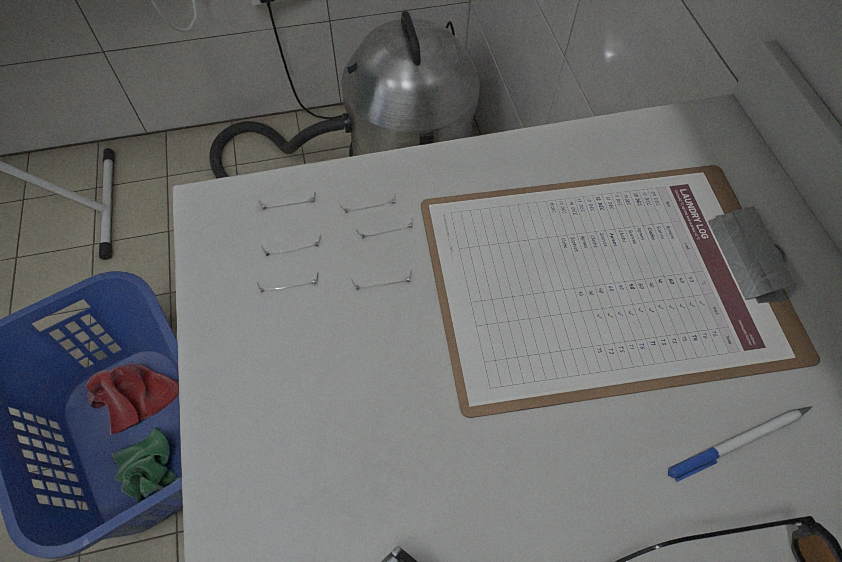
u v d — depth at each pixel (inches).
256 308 21.73
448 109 56.20
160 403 56.46
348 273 22.50
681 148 25.79
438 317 21.64
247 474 18.84
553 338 21.11
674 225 23.58
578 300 21.87
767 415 20.00
